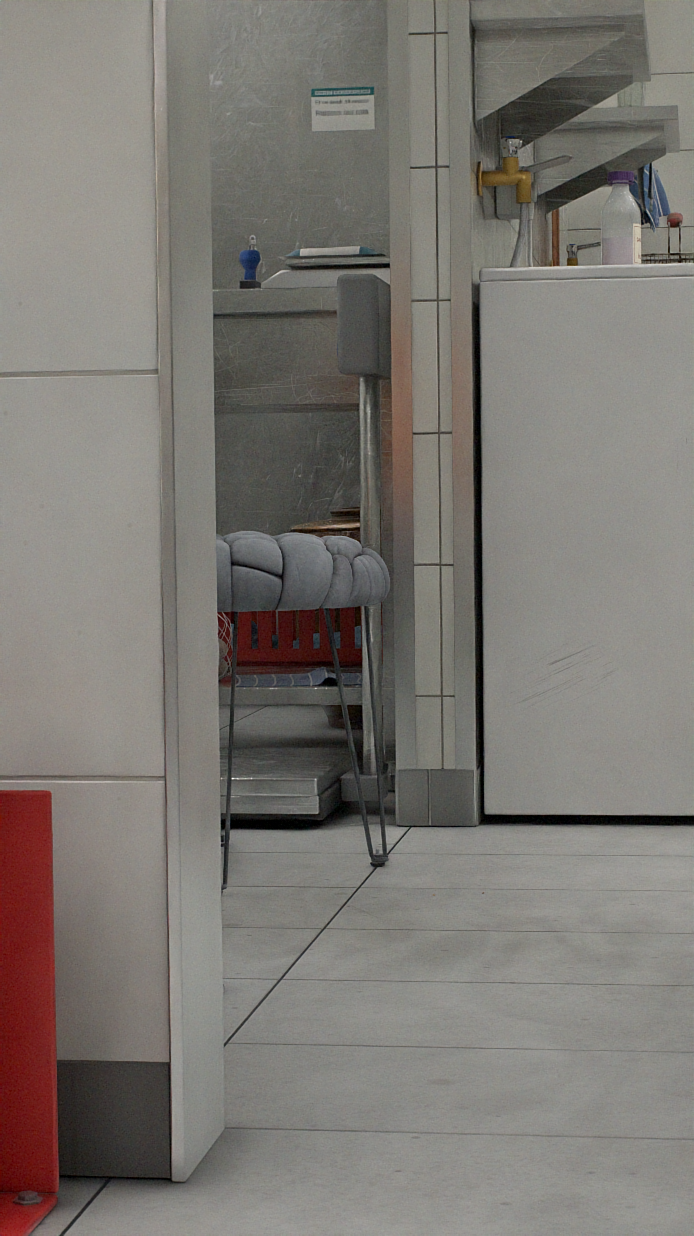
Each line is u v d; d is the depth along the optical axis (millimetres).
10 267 1820
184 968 1829
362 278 3806
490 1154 1899
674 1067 2178
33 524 1828
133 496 1816
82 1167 1844
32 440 1825
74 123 1808
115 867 1833
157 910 1830
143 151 1802
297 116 5849
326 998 2495
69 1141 1844
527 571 3758
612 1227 1707
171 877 1818
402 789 3768
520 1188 1805
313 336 4229
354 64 5824
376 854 3373
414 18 3709
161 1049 1835
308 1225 1720
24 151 1814
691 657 3729
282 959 2707
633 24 3762
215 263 5895
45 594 1829
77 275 1814
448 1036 2313
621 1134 1953
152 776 1826
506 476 3755
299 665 4753
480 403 3756
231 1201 1781
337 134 5838
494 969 2635
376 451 3917
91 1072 1839
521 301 3738
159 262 1796
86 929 1838
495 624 3769
